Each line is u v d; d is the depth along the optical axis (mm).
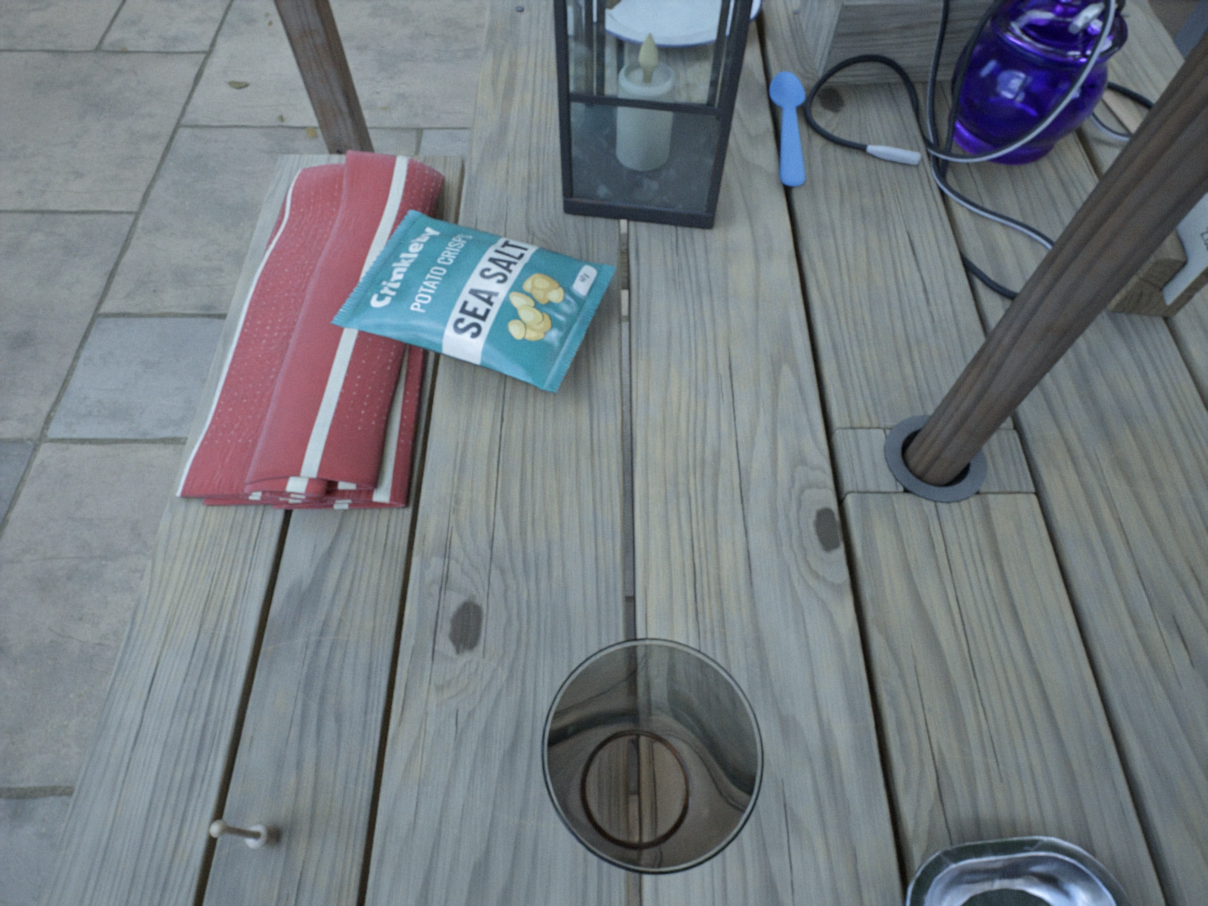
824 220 661
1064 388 574
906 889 424
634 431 553
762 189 681
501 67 766
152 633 777
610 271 599
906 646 474
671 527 514
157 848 679
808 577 497
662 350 589
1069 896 401
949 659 470
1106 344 595
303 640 775
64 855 676
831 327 601
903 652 472
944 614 485
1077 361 587
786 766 439
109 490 1351
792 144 698
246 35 2034
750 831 422
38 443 1403
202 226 1677
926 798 431
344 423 845
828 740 446
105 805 696
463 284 561
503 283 563
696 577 496
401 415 894
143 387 1461
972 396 455
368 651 770
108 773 710
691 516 518
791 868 413
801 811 427
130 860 674
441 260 576
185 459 879
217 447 867
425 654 469
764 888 408
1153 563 503
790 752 443
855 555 511
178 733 728
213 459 859
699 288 621
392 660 769
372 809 702
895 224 659
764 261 637
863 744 445
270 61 1980
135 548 1297
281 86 1929
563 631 477
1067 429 555
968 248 647
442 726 448
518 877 410
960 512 521
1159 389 574
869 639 483
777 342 594
